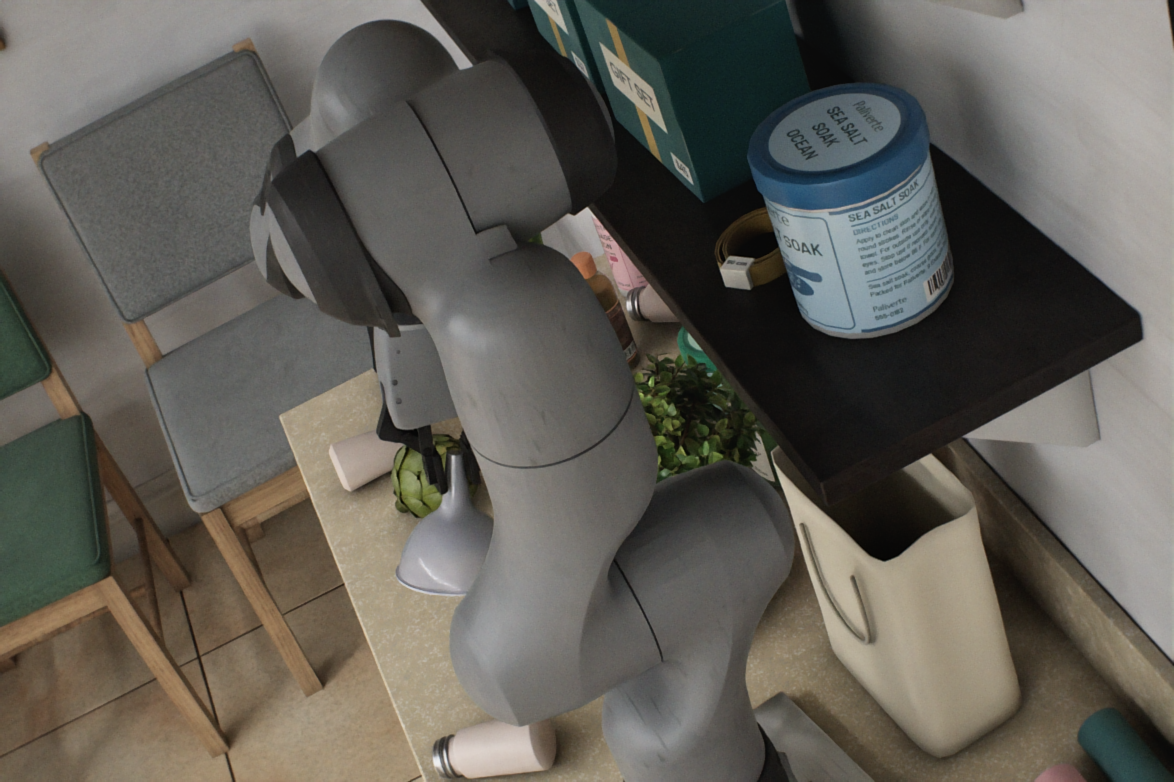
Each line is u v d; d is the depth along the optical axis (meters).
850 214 1.138
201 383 3.078
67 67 3.058
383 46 1.121
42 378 3.092
